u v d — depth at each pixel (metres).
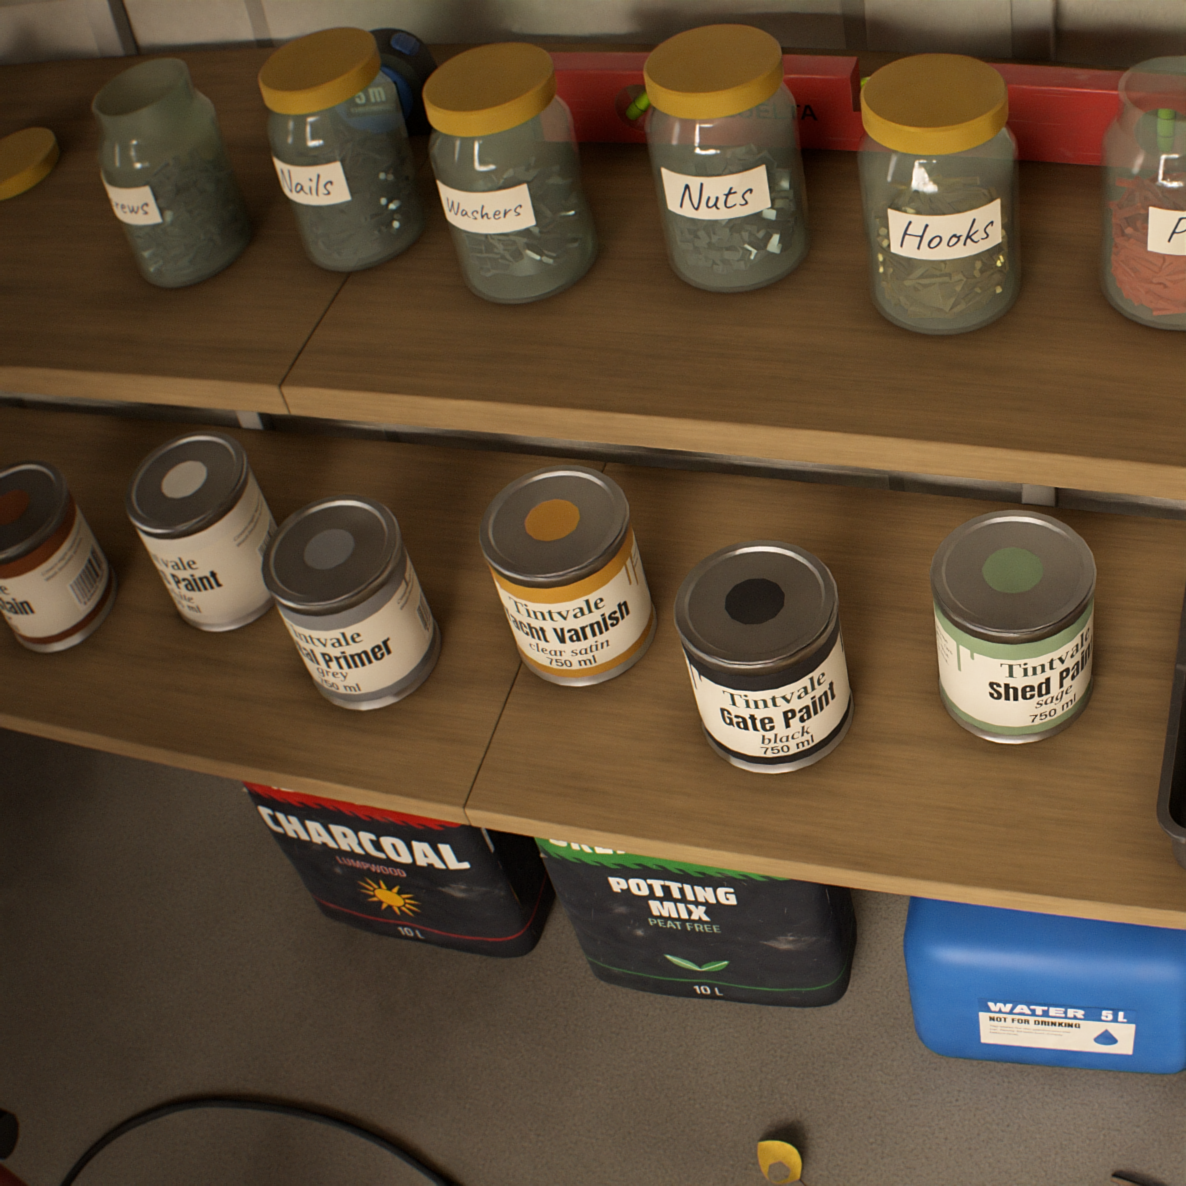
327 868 1.491
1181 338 0.851
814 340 0.858
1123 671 1.218
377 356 0.866
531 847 1.536
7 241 0.969
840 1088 1.480
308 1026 1.517
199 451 1.232
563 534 1.159
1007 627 1.091
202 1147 1.424
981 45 1.050
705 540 1.314
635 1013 1.533
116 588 1.296
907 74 0.797
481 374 0.852
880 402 0.826
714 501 1.341
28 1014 1.511
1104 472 0.801
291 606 1.126
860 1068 1.493
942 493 1.367
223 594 1.238
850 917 1.533
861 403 0.826
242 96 1.060
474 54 0.834
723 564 1.137
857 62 0.943
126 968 1.553
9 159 1.013
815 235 0.916
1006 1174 1.420
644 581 1.227
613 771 1.172
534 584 1.140
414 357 0.863
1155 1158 1.424
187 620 1.270
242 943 1.578
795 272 0.895
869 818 1.142
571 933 1.591
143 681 1.233
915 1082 1.482
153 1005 1.526
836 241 0.911
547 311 0.883
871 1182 1.417
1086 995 1.365
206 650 1.253
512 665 1.237
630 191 0.951
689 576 1.128
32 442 1.427
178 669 1.240
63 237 0.966
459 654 1.245
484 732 1.196
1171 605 1.257
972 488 1.357
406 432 1.422
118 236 0.960
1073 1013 1.391
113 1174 1.397
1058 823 1.135
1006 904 1.112
